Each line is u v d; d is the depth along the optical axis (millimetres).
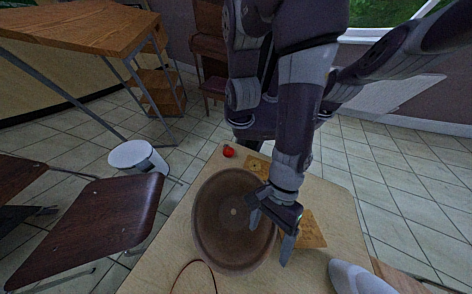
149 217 714
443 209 1348
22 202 1135
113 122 1687
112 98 1977
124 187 795
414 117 1951
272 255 431
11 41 1392
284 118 203
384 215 1250
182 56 2562
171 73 1685
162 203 1139
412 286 666
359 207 1265
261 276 403
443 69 1594
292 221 234
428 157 1716
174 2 2004
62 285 891
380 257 1068
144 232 675
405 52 279
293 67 165
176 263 406
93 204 739
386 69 302
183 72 2718
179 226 457
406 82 1653
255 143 979
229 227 457
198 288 382
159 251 419
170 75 1650
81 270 918
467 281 1079
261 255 337
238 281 393
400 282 666
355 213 537
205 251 340
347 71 384
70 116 1690
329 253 452
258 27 233
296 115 189
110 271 910
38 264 621
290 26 153
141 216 710
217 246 381
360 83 405
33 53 1471
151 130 1653
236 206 501
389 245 1121
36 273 608
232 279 394
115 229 677
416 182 1491
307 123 192
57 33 754
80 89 1749
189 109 1981
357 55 1658
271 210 267
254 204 215
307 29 144
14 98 1470
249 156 618
